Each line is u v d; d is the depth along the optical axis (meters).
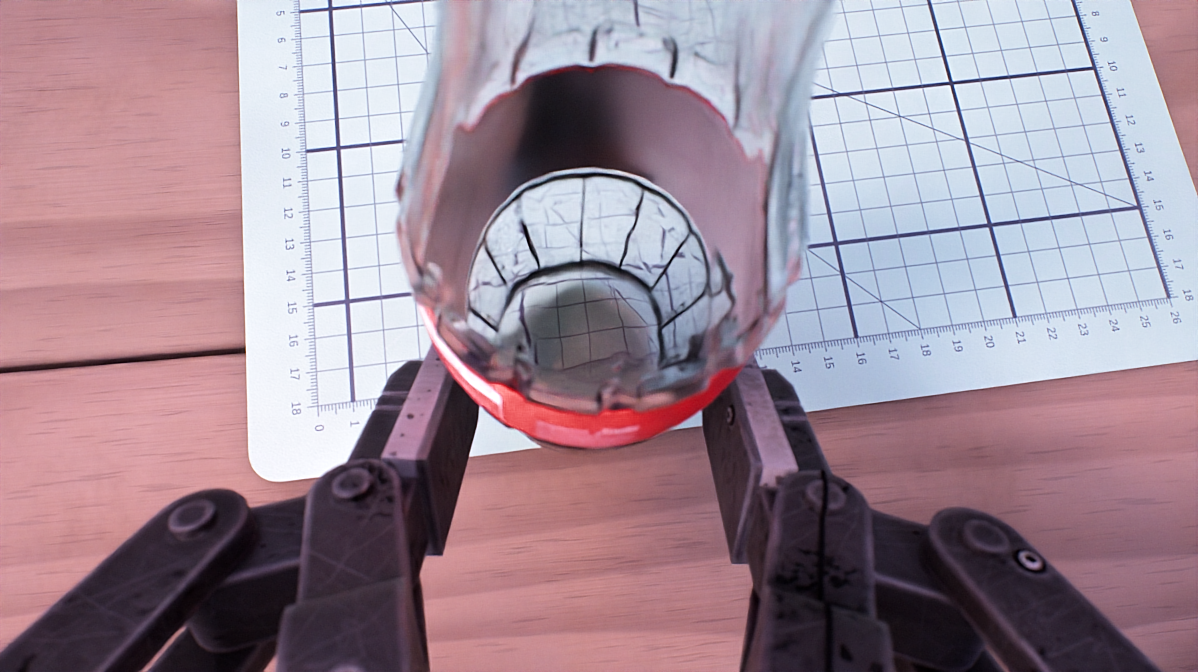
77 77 0.195
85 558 0.167
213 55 0.198
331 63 0.195
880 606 0.080
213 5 0.201
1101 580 0.173
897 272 0.186
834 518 0.079
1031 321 0.184
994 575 0.072
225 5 0.202
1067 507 0.177
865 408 0.181
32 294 0.181
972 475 0.178
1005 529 0.078
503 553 0.170
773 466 0.089
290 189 0.186
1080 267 0.188
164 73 0.196
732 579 0.170
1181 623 0.171
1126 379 0.185
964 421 0.181
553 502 0.173
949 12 0.205
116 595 0.068
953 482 0.177
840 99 0.197
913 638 0.080
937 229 0.189
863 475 0.177
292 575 0.079
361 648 0.058
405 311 0.180
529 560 0.170
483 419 0.174
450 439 0.104
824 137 0.195
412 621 0.067
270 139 0.189
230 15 0.201
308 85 0.193
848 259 0.187
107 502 0.170
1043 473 0.179
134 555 0.072
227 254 0.185
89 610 0.066
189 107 0.194
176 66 0.197
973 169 0.194
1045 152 0.196
